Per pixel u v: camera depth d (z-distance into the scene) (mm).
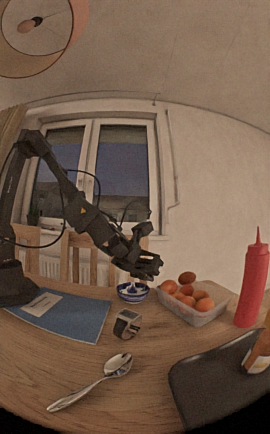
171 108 1349
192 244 1030
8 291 208
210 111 1368
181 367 73
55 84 1098
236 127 1330
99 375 73
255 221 1058
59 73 968
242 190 1135
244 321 117
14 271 243
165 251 1022
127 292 351
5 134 1006
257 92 817
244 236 1028
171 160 1195
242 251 995
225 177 1165
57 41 611
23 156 327
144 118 1435
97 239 269
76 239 611
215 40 495
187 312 206
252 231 1036
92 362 97
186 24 441
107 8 372
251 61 512
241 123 1356
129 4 338
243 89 879
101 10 387
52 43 618
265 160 1233
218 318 174
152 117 1408
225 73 792
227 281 933
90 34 605
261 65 482
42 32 475
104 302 295
